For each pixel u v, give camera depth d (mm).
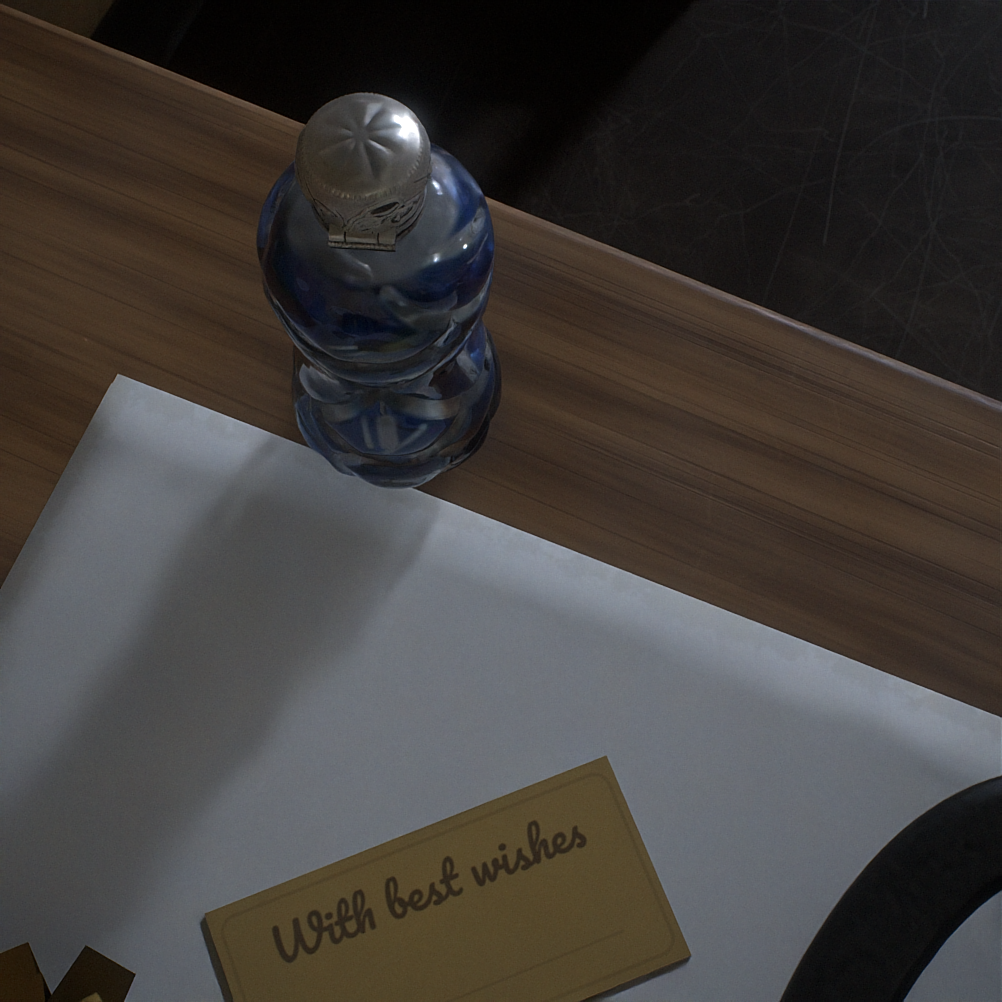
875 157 1537
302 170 368
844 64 1569
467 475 468
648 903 429
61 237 493
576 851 433
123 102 507
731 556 459
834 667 448
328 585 458
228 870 434
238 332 483
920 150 1539
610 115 1555
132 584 458
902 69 1566
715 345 479
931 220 1516
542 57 1576
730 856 433
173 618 455
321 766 442
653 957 424
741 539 461
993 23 1581
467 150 1545
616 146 1545
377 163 364
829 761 440
